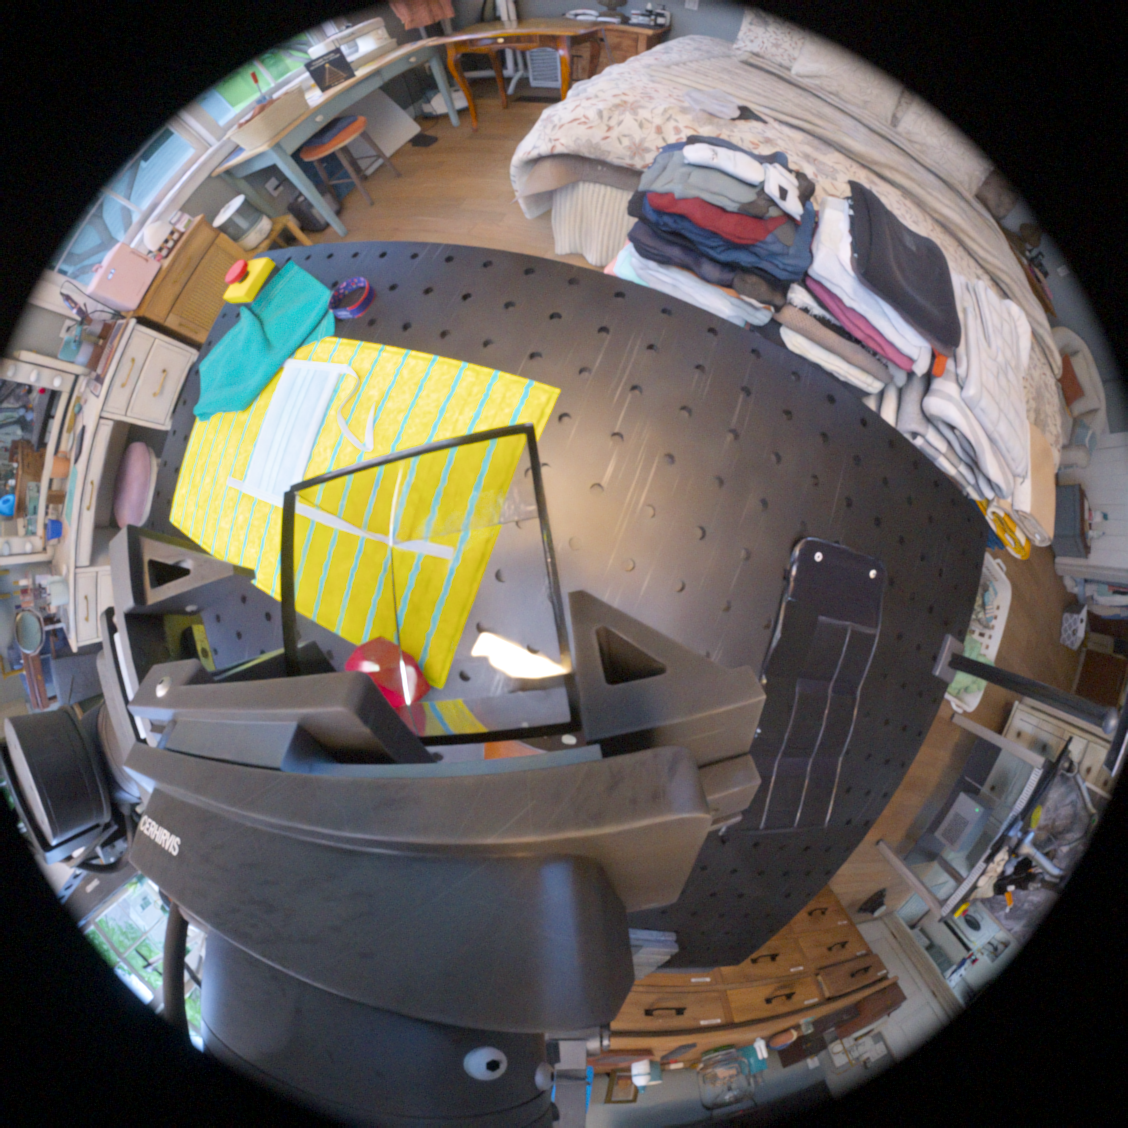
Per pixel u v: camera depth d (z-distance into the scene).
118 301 0.338
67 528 0.474
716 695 0.061
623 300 0.333
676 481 0.345
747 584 0.348
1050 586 1.000
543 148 0.534
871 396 0.589
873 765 0.353
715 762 0.069
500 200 1.071
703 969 0.396
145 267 0.360
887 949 0.859
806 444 0.334
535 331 0.340
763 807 0.323
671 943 0.359
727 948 0.386
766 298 0.463
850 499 0.337
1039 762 0.427
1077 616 0.780
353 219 1.097
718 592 0.350
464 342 0.344
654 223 0.425
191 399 0.365
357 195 1.083
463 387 0.346
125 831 0.068
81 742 0.051
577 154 0.581
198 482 0.370
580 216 0.845
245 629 0.380
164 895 0.677
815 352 0.542
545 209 0.870
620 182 0.655
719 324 0.330
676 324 0.333
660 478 0.345
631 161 0.529
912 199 0.321
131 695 0.070
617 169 0.612
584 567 0.354
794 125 0.345
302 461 0.354
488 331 0.342
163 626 0.093
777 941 0.812
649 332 0.335
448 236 1.095
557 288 0.335
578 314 0.337
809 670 0.345
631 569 0.360
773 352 0.328
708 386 0.336
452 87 0.812
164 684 0.050
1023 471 0.309
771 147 0.375
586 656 0.077
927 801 1.153
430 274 0.339
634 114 0.396
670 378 0.338
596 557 0.353
